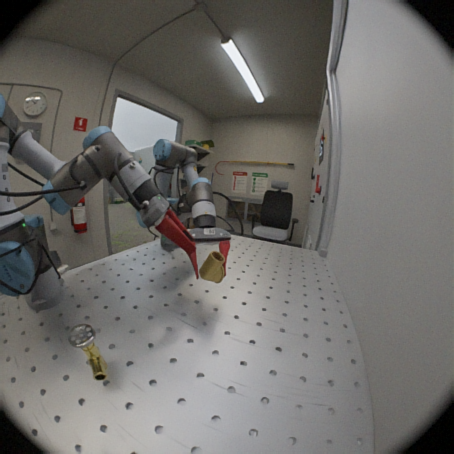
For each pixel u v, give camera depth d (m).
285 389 0.154
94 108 1.097
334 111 0.555
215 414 0.120
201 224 0.378
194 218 0.397
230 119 2.887
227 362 0.208
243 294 0.403
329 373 0.165
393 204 0.208
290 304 0.362
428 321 0.071
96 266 0.430
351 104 0.388
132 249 0.613
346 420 0.076
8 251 0.095
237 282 0.459
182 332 0.263
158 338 0.239
